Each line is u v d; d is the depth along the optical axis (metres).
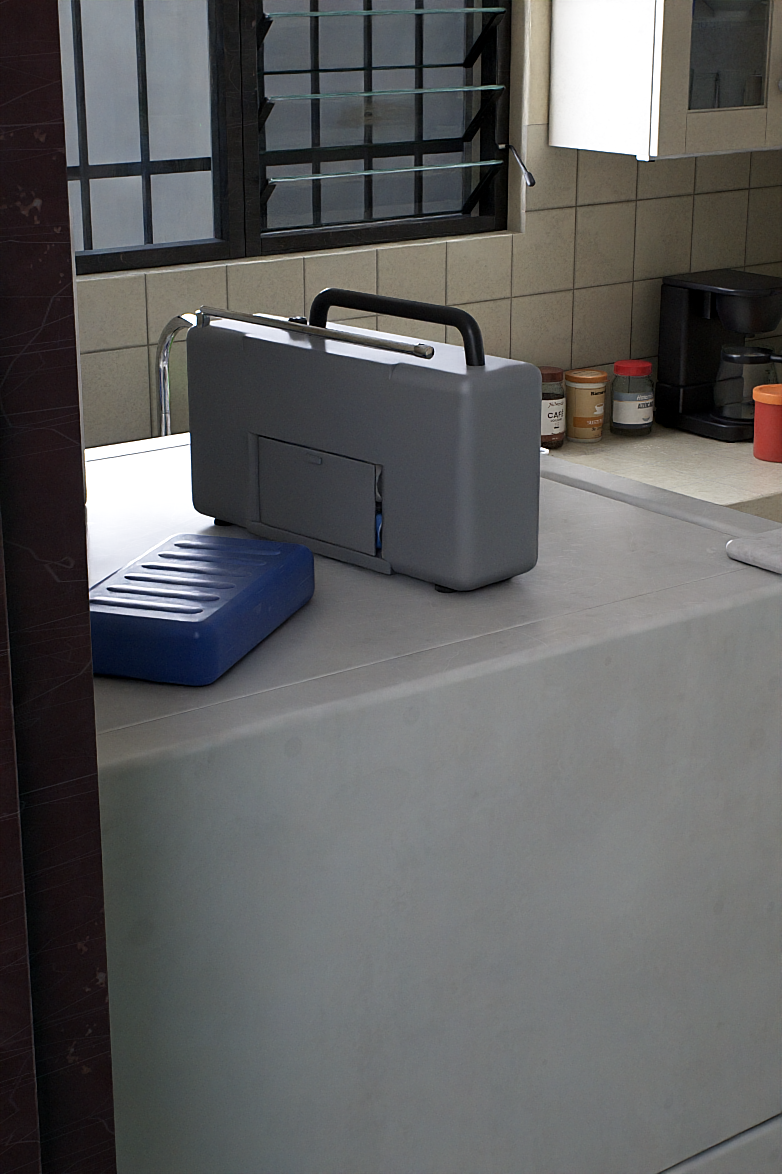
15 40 0.654
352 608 1.115
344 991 1.022
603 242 3.864
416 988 1.054
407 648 1.050
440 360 1.134
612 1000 1.154
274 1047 1.002
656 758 1.125
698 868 1.172
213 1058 0.980
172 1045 0.962
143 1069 0.954
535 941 1.101
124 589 1.035
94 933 0.764
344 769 0.984
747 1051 1.246
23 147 0.665
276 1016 0.998
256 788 0.953
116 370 3.278
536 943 1.102
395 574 1.176
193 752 0.926
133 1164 0.966
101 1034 0.779
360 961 1.024
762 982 1.238
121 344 3.271
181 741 0.926
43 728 0.727
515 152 3.691
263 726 0.949
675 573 1.177
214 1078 0.983
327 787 0.981
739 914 1.206
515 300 3.766
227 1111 0.994
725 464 3.660
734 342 3.938
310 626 1.085
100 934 0.766
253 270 3.391
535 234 3.754
